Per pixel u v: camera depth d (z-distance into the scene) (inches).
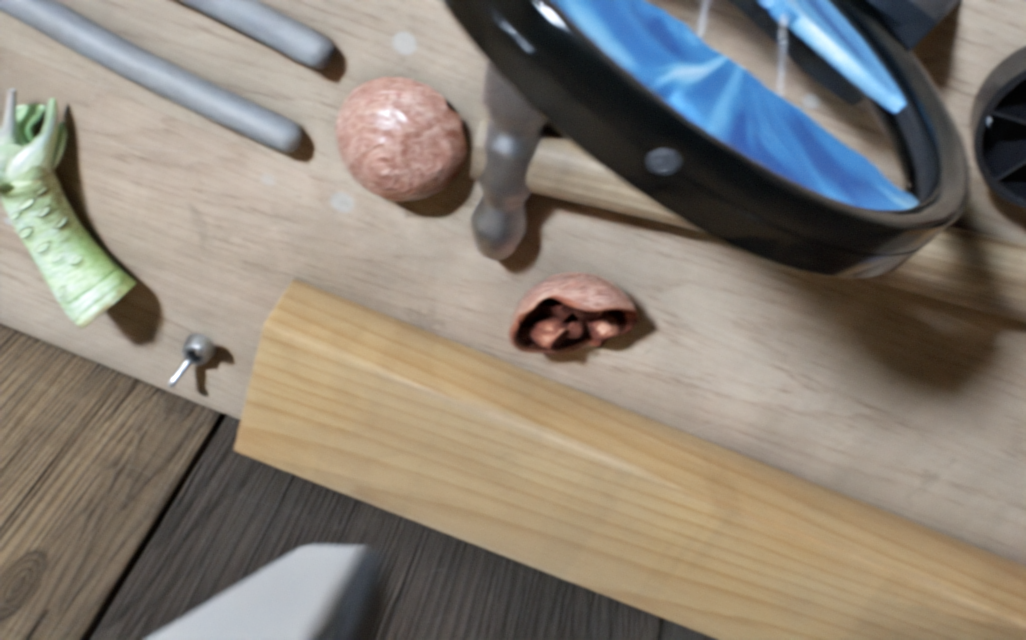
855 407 19.58
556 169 17.01
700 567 20.71
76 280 20.37
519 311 18.31
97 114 19.37
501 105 16.25
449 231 19.22
